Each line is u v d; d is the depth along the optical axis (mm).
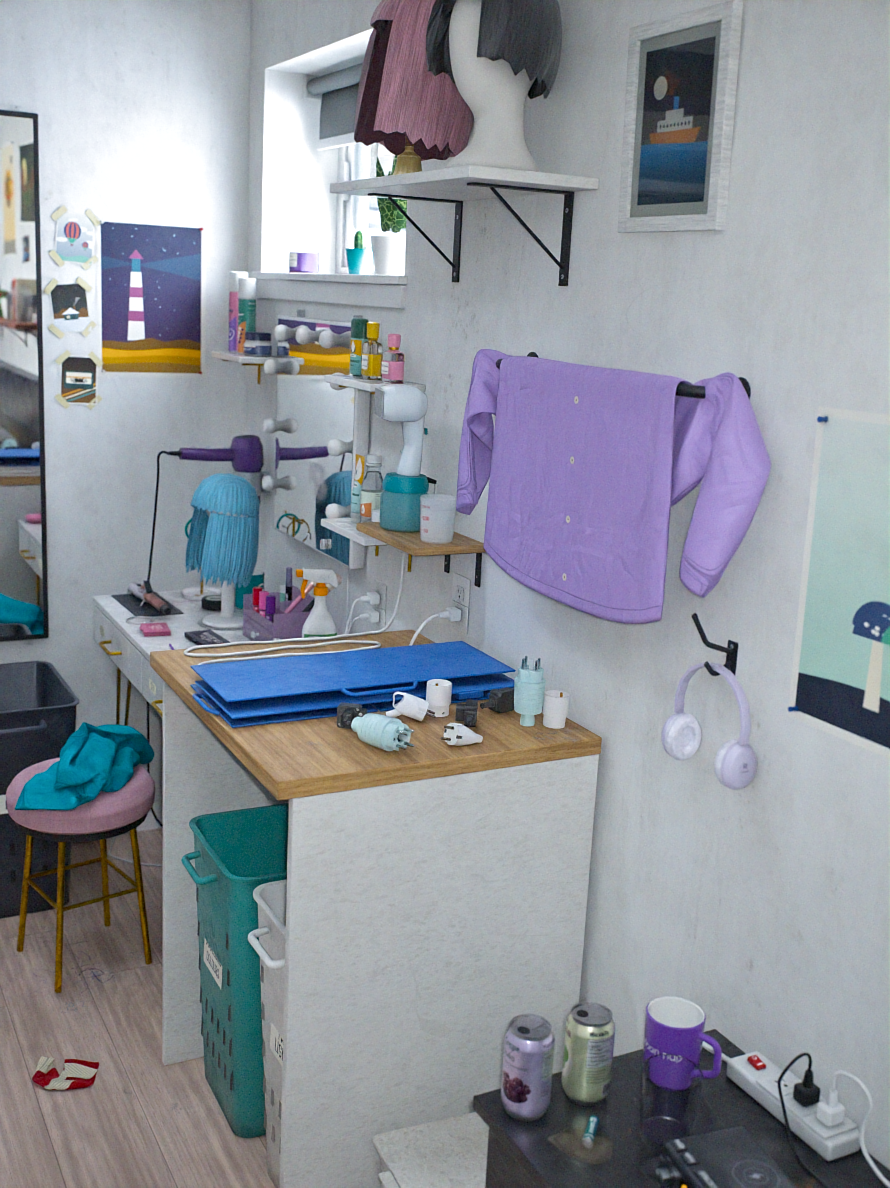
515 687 2145
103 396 3482
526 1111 1654
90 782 2848
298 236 3511
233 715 2078
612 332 2053
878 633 1588
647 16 1926
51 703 3471
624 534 1905
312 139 3470
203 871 2483
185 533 3544
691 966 1968
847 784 1652
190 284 3522
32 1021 2809
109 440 3515
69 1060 2646
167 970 2627
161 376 3541
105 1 3266
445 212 2530
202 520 3278
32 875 3046
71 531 3522
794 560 1715
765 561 1765
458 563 2569
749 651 1806
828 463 1647
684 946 1980
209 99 3439
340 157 3498
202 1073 2655
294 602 3098
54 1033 2768
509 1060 1653
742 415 1717
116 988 2955
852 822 1649
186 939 2632
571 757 2101
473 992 2118
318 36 3041
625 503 1899
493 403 2230
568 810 2126
